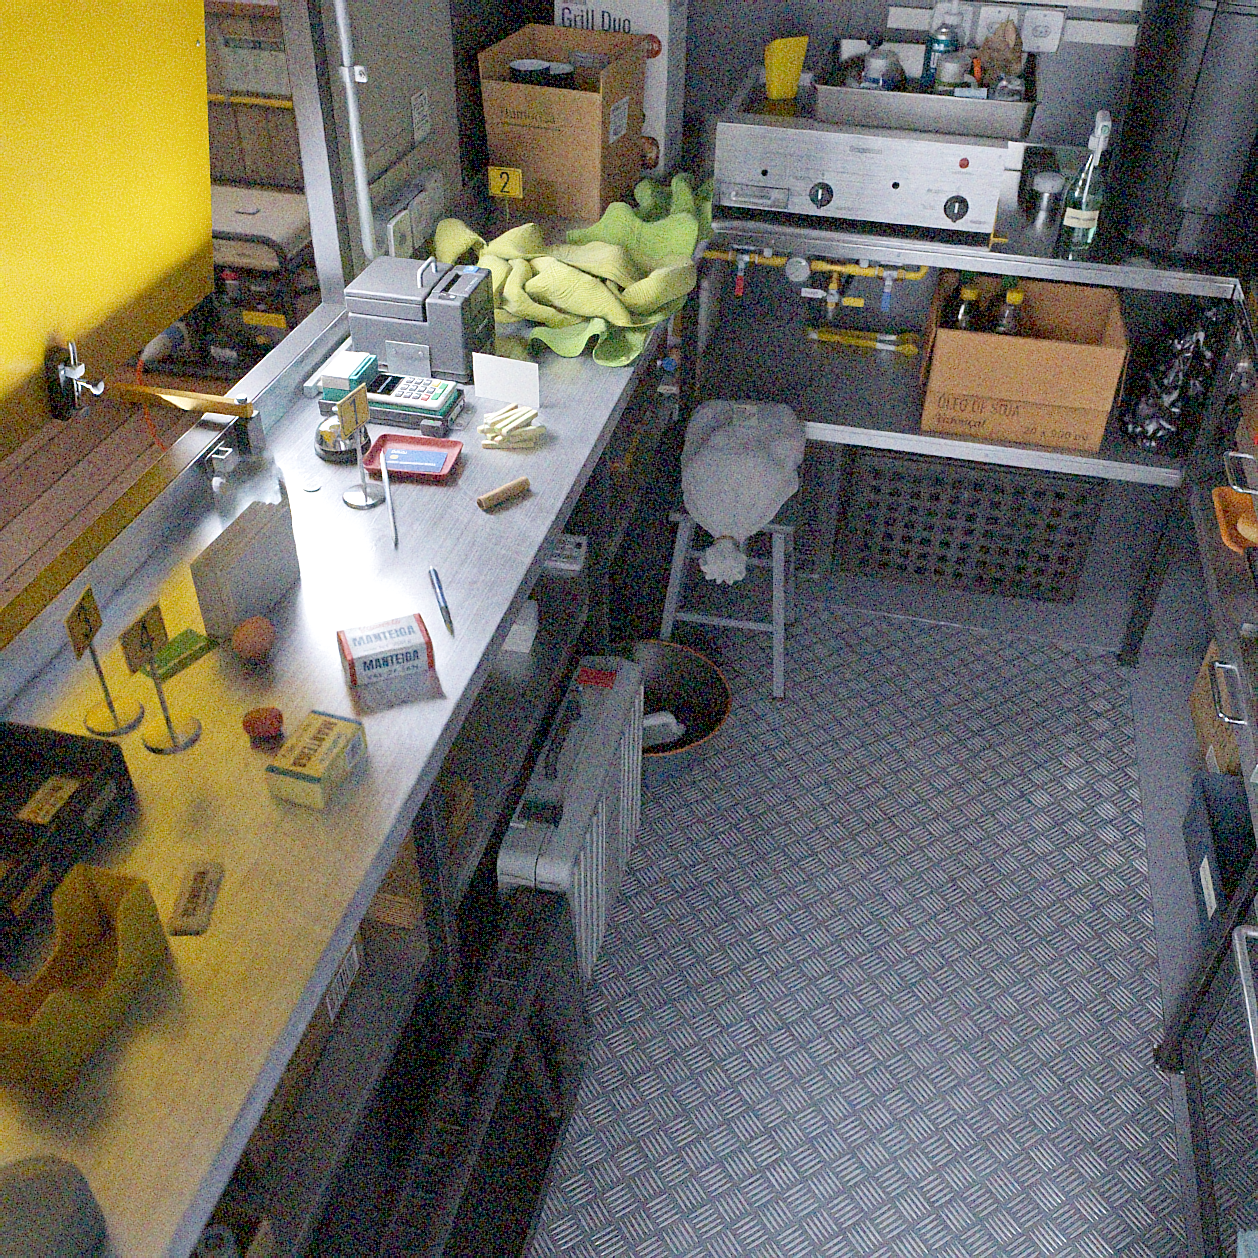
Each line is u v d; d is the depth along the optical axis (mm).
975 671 2833
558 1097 1930
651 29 2510
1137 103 2315
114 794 1225
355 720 1290
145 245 1775
